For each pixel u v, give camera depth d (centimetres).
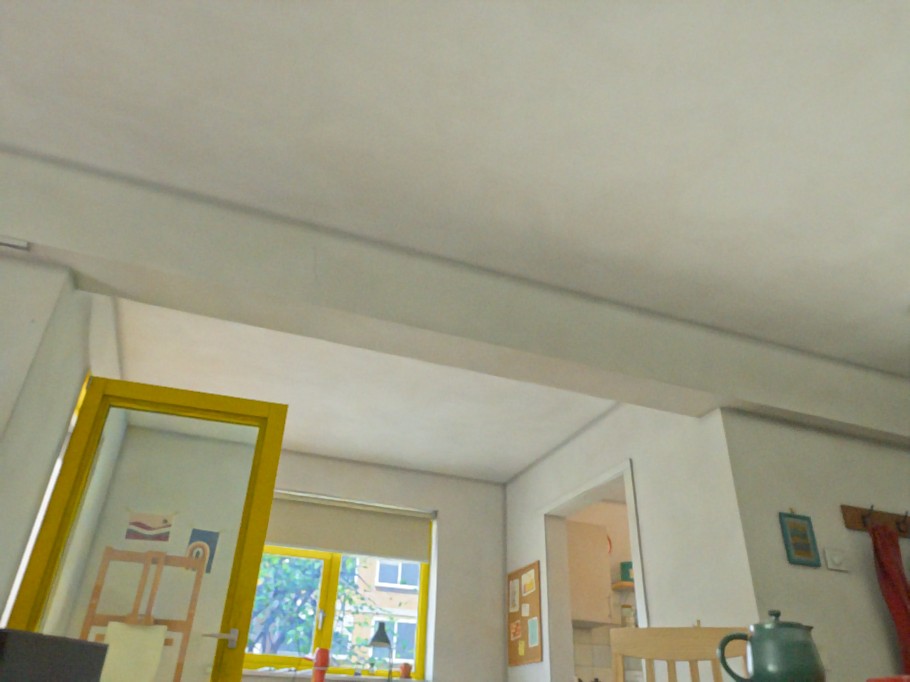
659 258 281.0
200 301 253.7
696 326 324.1
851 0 181.9
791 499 308.6
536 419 426.1
